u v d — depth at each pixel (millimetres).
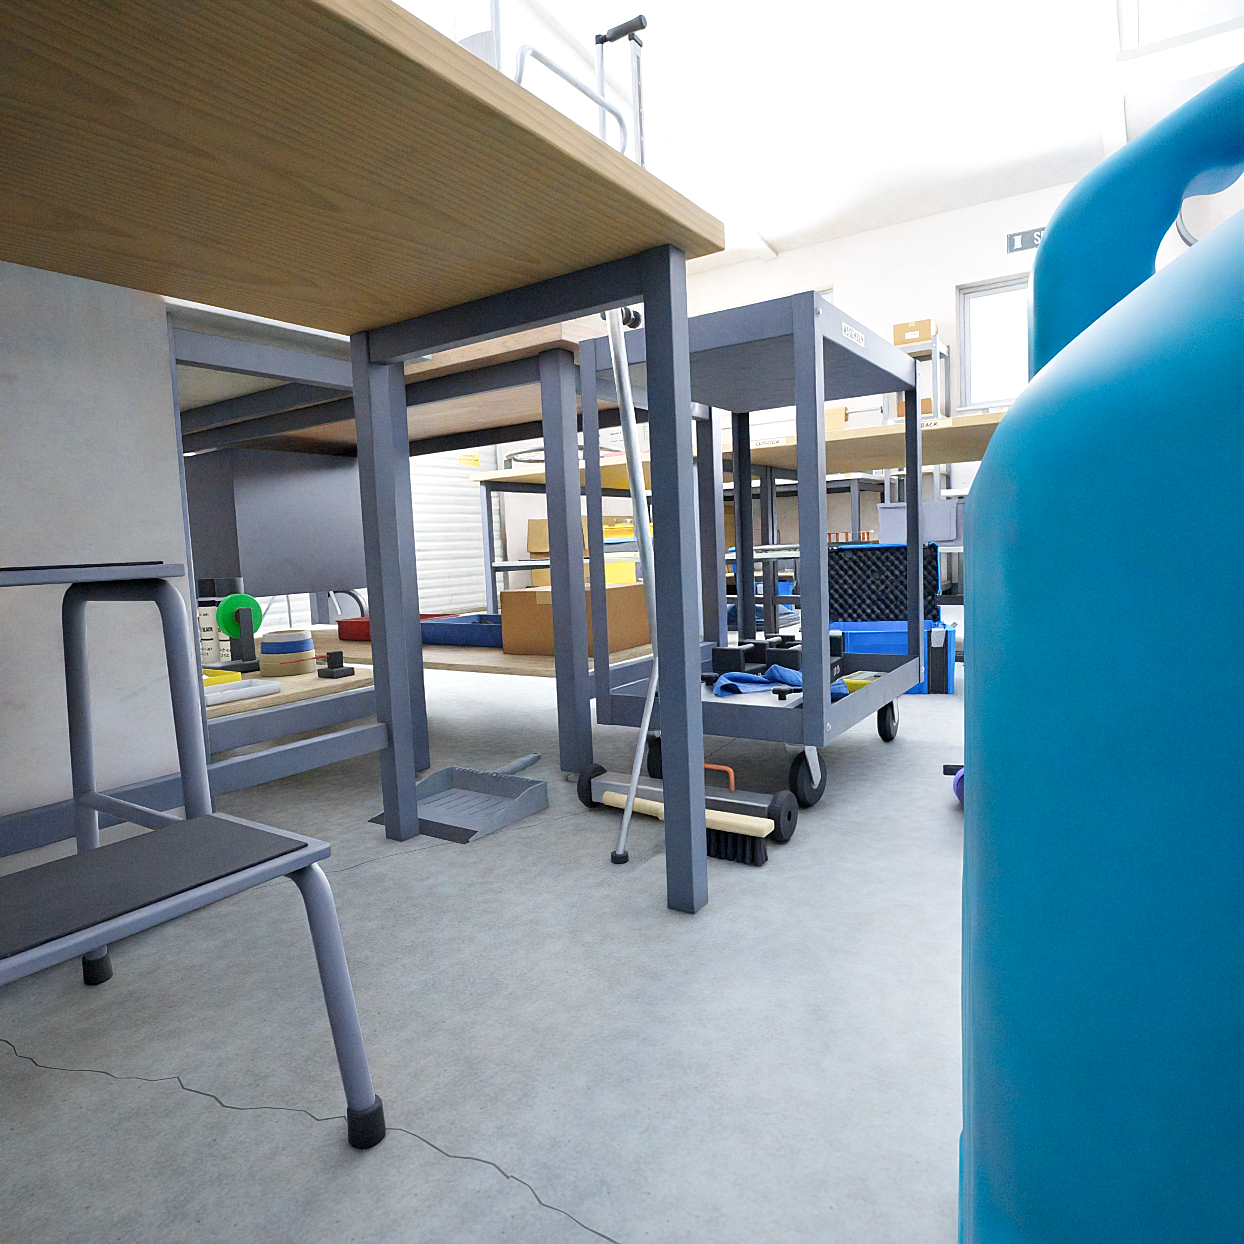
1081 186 272
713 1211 560
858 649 2395
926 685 2359
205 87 586
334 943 642
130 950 982
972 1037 236
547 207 831
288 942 991
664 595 998
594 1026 791
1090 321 272
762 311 1279
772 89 4474
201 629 1930
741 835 1186
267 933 1017
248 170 717
